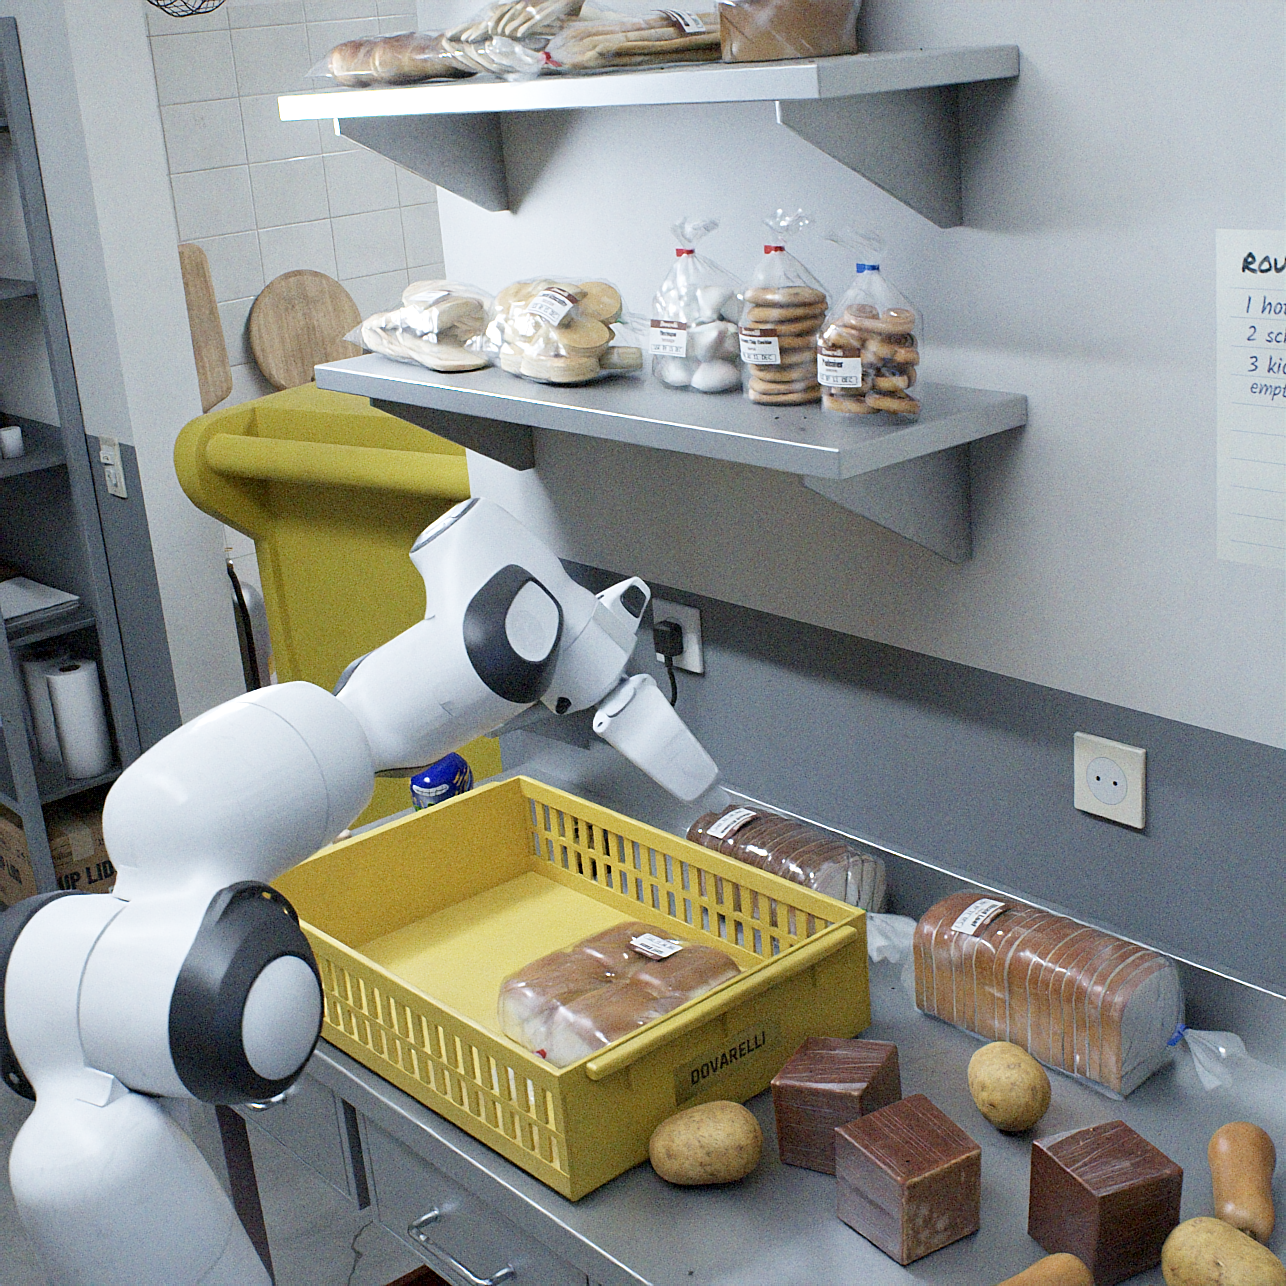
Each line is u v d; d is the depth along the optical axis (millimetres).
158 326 3439
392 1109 1815
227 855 1044
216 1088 983
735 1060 1733
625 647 1425
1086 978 1715
